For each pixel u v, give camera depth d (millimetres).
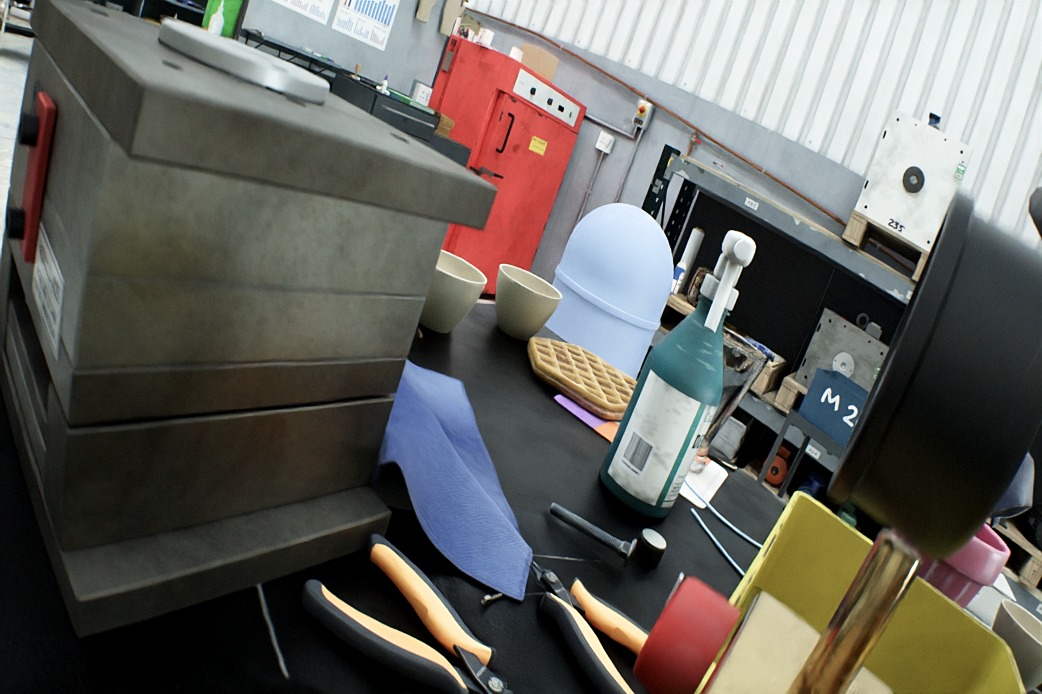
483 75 3937
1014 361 84
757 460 3705
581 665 353
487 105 3917
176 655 239
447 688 291
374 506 368
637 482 559
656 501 561
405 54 3691
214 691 234
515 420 635
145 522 255
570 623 369
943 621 337
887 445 99
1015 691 266
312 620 298
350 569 344
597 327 2261
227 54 259
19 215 236
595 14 4738
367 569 351
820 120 3763
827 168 3721
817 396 2315
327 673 274
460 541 396
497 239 4455
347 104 380
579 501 544
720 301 513
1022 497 1651
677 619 143
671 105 4352
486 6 5387
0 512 242
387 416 371
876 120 3548
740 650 127
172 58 234
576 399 748
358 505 361
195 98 180
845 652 120
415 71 3813
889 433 98
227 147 197
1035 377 82
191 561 261
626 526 540
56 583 232
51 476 228
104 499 232
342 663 283
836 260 3092
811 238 3170
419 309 354
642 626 419
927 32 3322
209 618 265
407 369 591
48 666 198
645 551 492
